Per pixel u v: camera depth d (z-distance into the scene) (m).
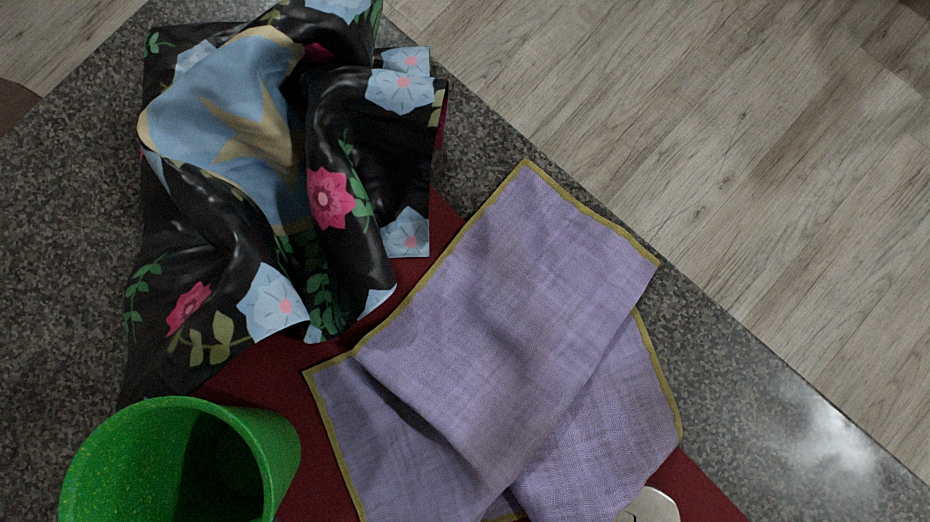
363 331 0.332
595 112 1.312
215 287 0.287
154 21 0.363
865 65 1.334
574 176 1.291
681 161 1.297
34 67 1.317
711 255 1.268
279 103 0.293
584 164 1.295
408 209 0.335
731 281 1.260
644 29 1.342
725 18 1.347
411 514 0.305
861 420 1.220
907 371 1.236
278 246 0.303
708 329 0.338
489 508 0.318
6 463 0.324
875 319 1.251
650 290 0.341
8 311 0.336
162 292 0.309
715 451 0.328
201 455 0.303
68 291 0.338
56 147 0.351
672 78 1.325
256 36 0.255
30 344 0.334
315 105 0.274
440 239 0.340
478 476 0.289
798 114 1.315
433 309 0.333
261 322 0.239
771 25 1.346
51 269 0.340
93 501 0.230
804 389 0.334
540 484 0.304
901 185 1.294
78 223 0.344
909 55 1.338
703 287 1.258
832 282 1.261
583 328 0.323
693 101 1.318
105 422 0.223
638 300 0.340
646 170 1.294
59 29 1.330
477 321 0.328
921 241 1.276
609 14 1.346
